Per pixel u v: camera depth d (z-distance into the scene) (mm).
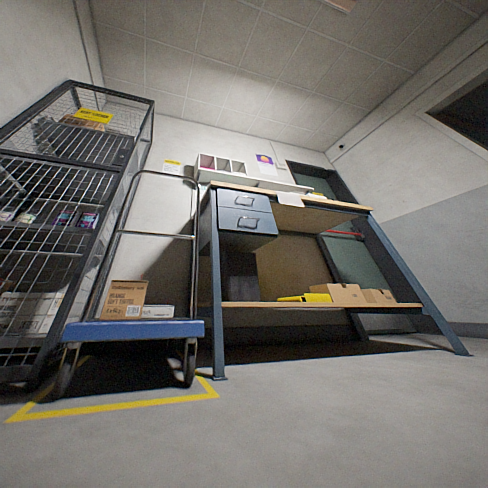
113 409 440
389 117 2424
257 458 295
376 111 2616
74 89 1555
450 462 286
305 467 278
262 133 3016
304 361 842
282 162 2777
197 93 2455
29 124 1300
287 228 1829
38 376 547
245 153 2659
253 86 2380
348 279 1980
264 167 2560
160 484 252
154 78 2295
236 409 440
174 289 1291
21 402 476
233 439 338
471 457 296
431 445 322
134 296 735
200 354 979
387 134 2425
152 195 1750
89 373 692
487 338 1459
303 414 418
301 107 2626
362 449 313
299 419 399
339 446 320
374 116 2630
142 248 1411
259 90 2424
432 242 1850
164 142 2314
